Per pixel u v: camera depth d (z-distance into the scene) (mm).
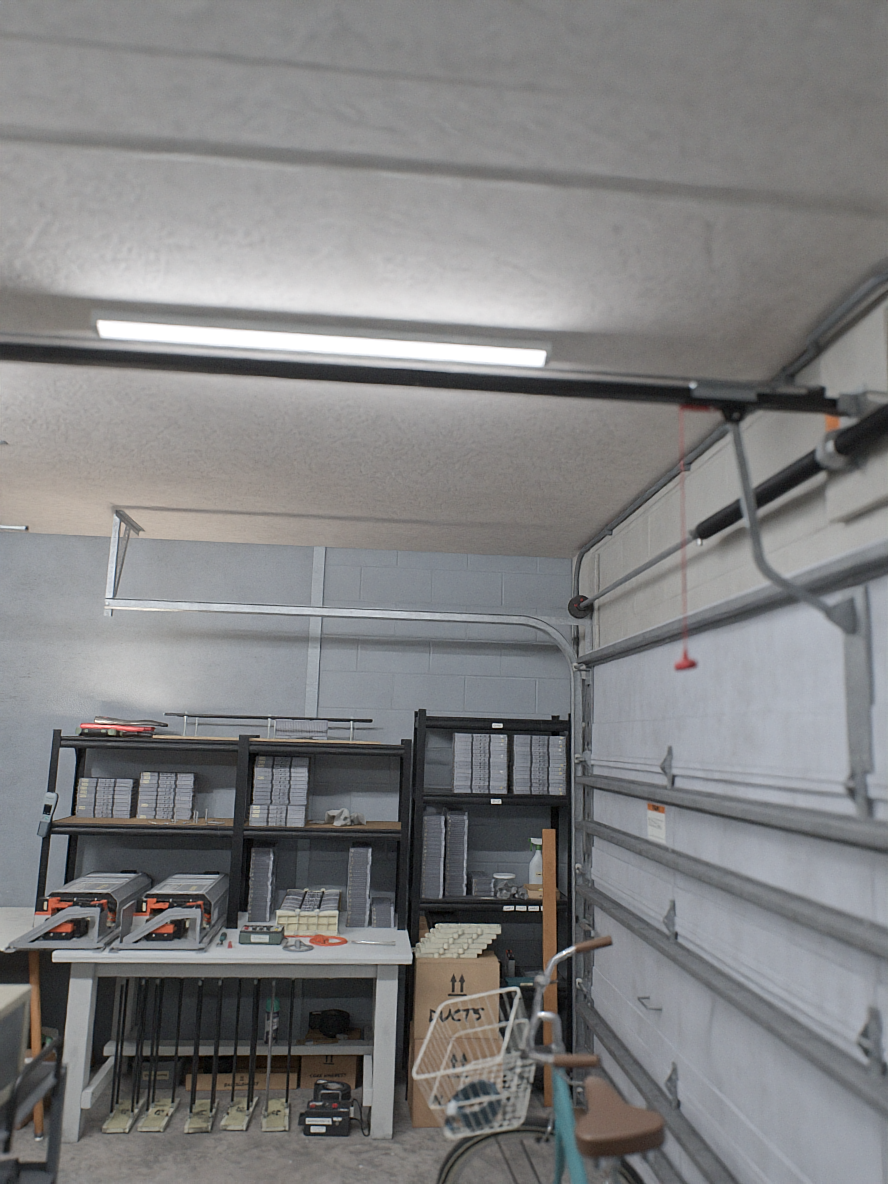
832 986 2014
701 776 2829
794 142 1559
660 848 3189
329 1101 3819
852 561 1902
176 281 2101
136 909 3891
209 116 1536
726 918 2610
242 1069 4420
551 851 4364
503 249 1925
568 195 1729
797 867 2212
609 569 4298
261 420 3014
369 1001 4618
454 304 2174
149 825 4206
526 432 3058
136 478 3749
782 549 2488
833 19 1295
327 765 4796
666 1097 3021
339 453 3342
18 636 4753
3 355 1876
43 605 4793
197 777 4624
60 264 2039
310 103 1497
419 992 3931
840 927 1886
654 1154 3044
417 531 4562
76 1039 3651
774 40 1336
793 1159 2171
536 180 1685
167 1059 4348
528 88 1449
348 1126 3719
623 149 1591
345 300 2169
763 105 1472
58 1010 4470
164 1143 3610
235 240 1919
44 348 1904
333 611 4389
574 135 1558
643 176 1664
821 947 2083
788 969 2222
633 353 2418
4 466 3630
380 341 2308
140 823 4248
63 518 4498
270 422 3031
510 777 4526
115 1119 3757
